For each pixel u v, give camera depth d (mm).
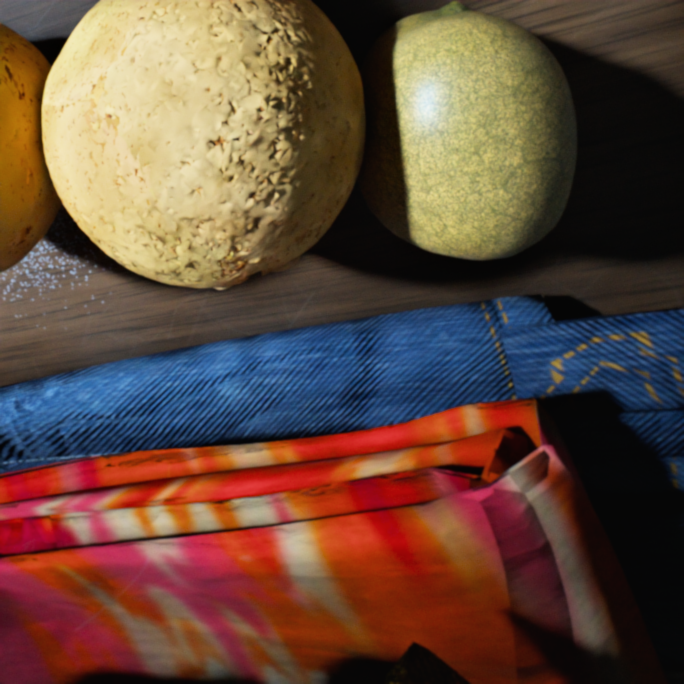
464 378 134
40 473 144
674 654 126
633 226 134
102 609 136
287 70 87
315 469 119
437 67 94
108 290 170
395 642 113
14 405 169
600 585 105
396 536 103
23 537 135
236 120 84
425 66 96
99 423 160
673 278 136
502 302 137
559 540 101
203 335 168
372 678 121
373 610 110
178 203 86
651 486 122
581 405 123
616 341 122
